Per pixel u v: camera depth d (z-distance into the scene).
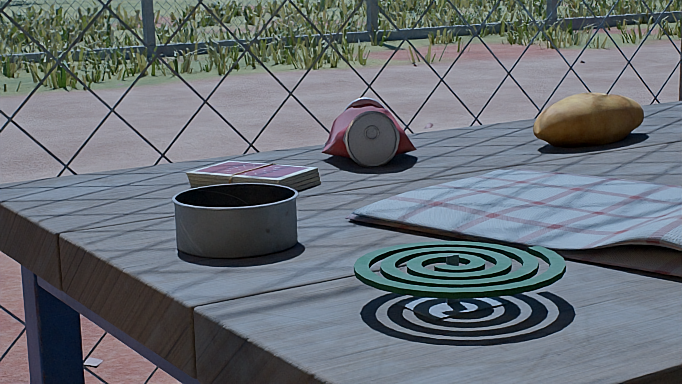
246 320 0.624
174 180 1.034
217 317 0.631
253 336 0.597
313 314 0.632
